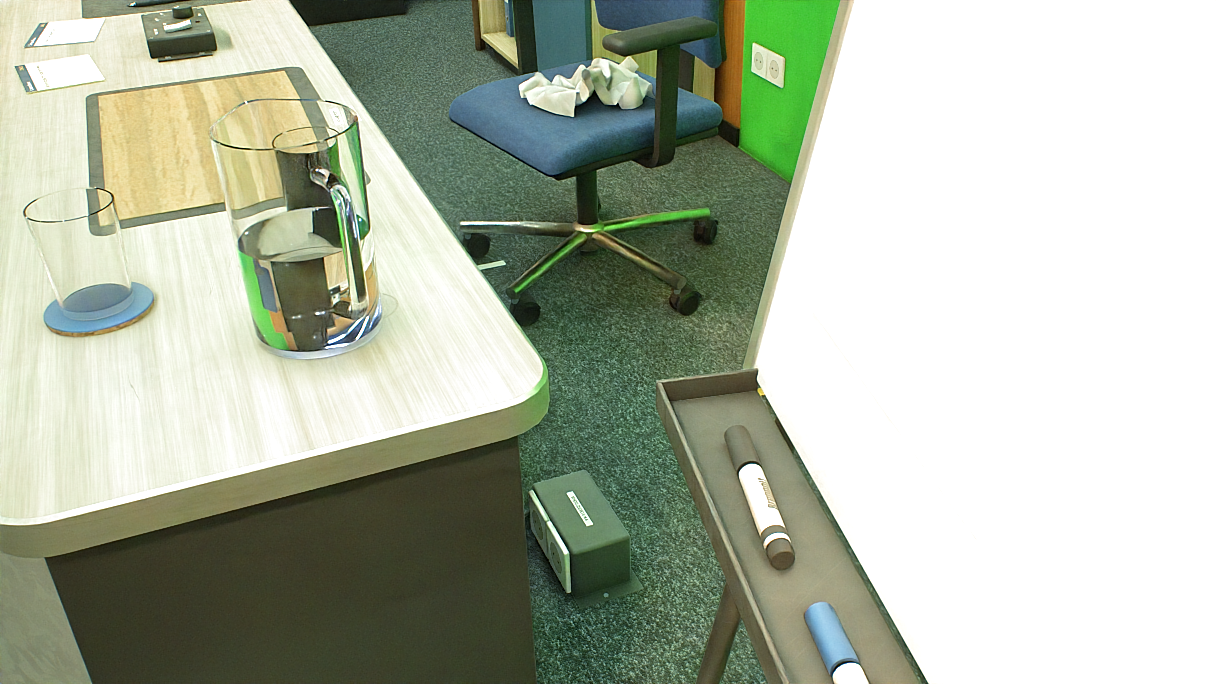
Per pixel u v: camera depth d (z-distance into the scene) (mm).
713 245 2804
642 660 1629
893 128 648
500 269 2714
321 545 907
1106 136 468
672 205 3020
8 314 1008
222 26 1842
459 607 1000
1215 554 400
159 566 855
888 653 624
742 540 708
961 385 565
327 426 846
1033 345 510
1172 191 430
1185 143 425
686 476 767
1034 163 516
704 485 728
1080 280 480
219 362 929
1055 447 491
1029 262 516
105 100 1519
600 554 1708
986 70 558
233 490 805
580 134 2271
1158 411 431
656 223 2703
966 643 561
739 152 3343
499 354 931
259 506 865
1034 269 512
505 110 2427
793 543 704
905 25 641
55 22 1876
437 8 4877
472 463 928
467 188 3149
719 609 957
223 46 1740
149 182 1265
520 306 2440
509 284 2646
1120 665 444
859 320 677
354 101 1499
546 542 1785
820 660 621
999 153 543
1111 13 469
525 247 2816
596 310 2529
